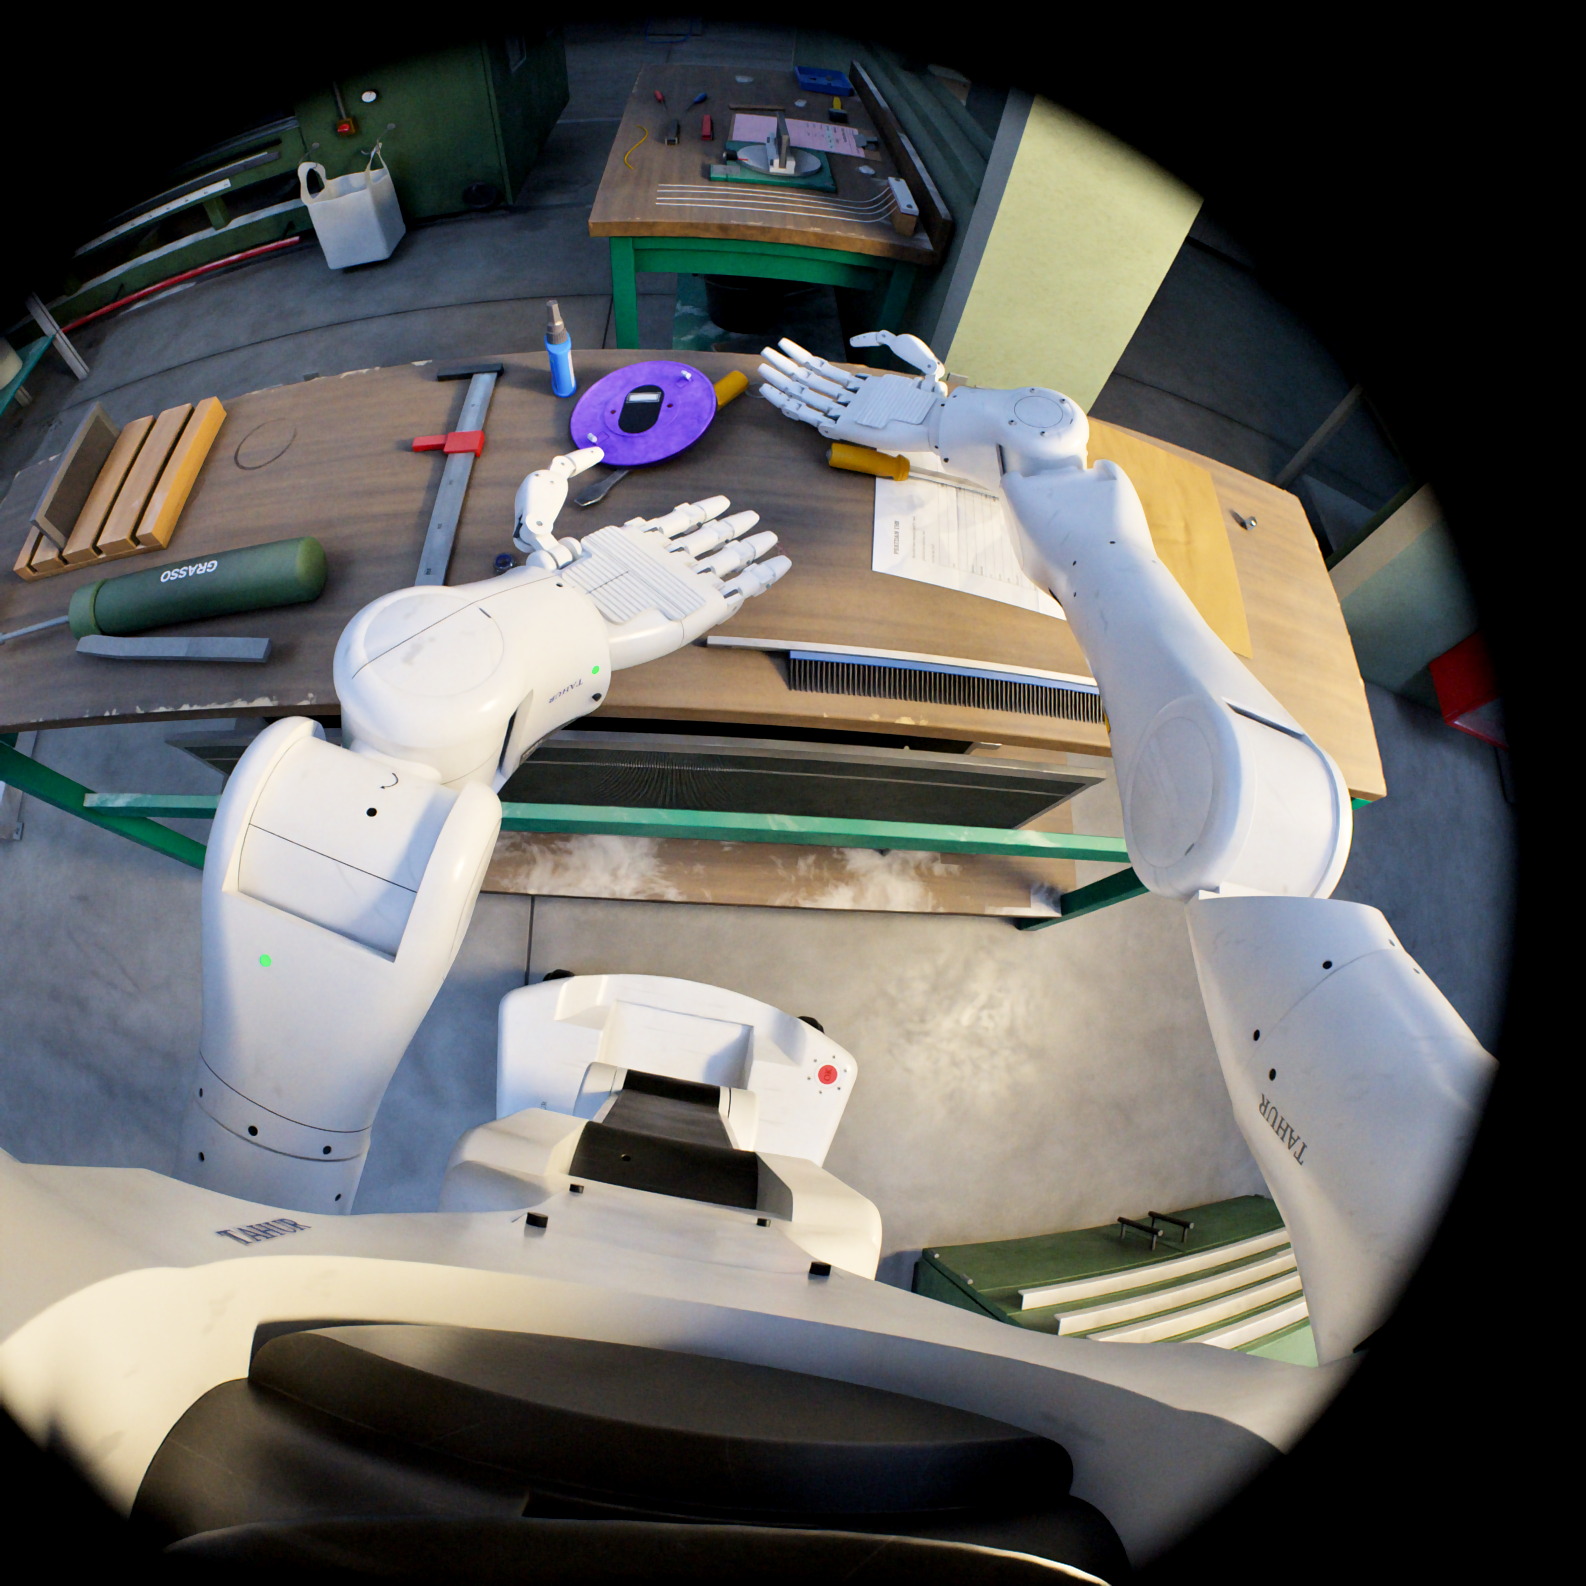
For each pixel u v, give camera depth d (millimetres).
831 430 572
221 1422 63
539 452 611
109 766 1641
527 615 303
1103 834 1584
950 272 943
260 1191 239
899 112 964
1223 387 1972
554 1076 1123
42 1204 60
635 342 1270
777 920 1551
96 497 587
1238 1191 1391
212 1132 239
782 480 602
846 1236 293
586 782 1074
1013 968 1525
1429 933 1511
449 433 605
